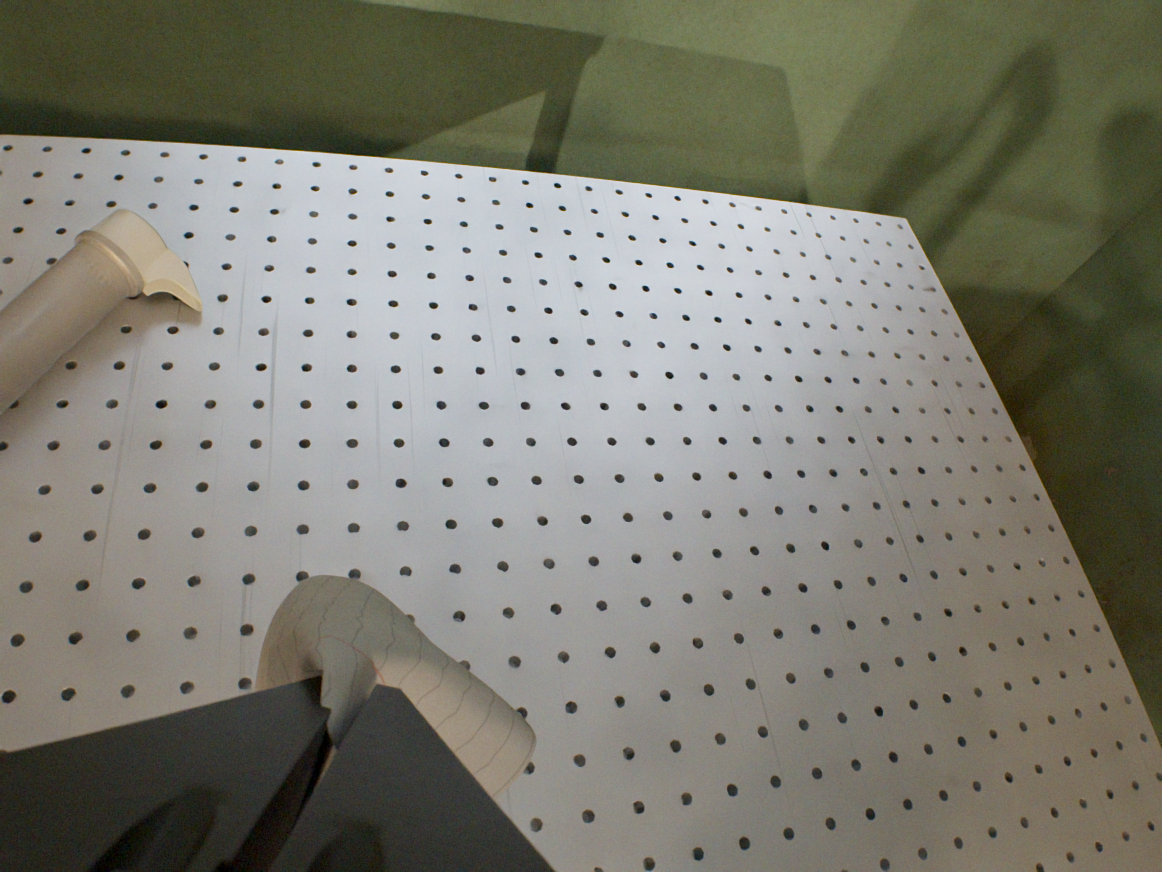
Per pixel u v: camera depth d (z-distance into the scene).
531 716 0.354
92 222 0.431
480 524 0.400
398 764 0.092
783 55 0.996
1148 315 1.437
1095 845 0.401
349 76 0.904
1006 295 1.635
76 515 0.342
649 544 0.421
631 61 0.965
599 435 0.451
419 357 0.445
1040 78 1.100
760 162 1.164
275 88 0.896
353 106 0.943
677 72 0.992
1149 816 0.415
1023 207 1.373
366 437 0.408
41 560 0.326
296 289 0.447
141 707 0.308
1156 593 1.434
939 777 0.393
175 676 0.319
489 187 0.541
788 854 0.351
